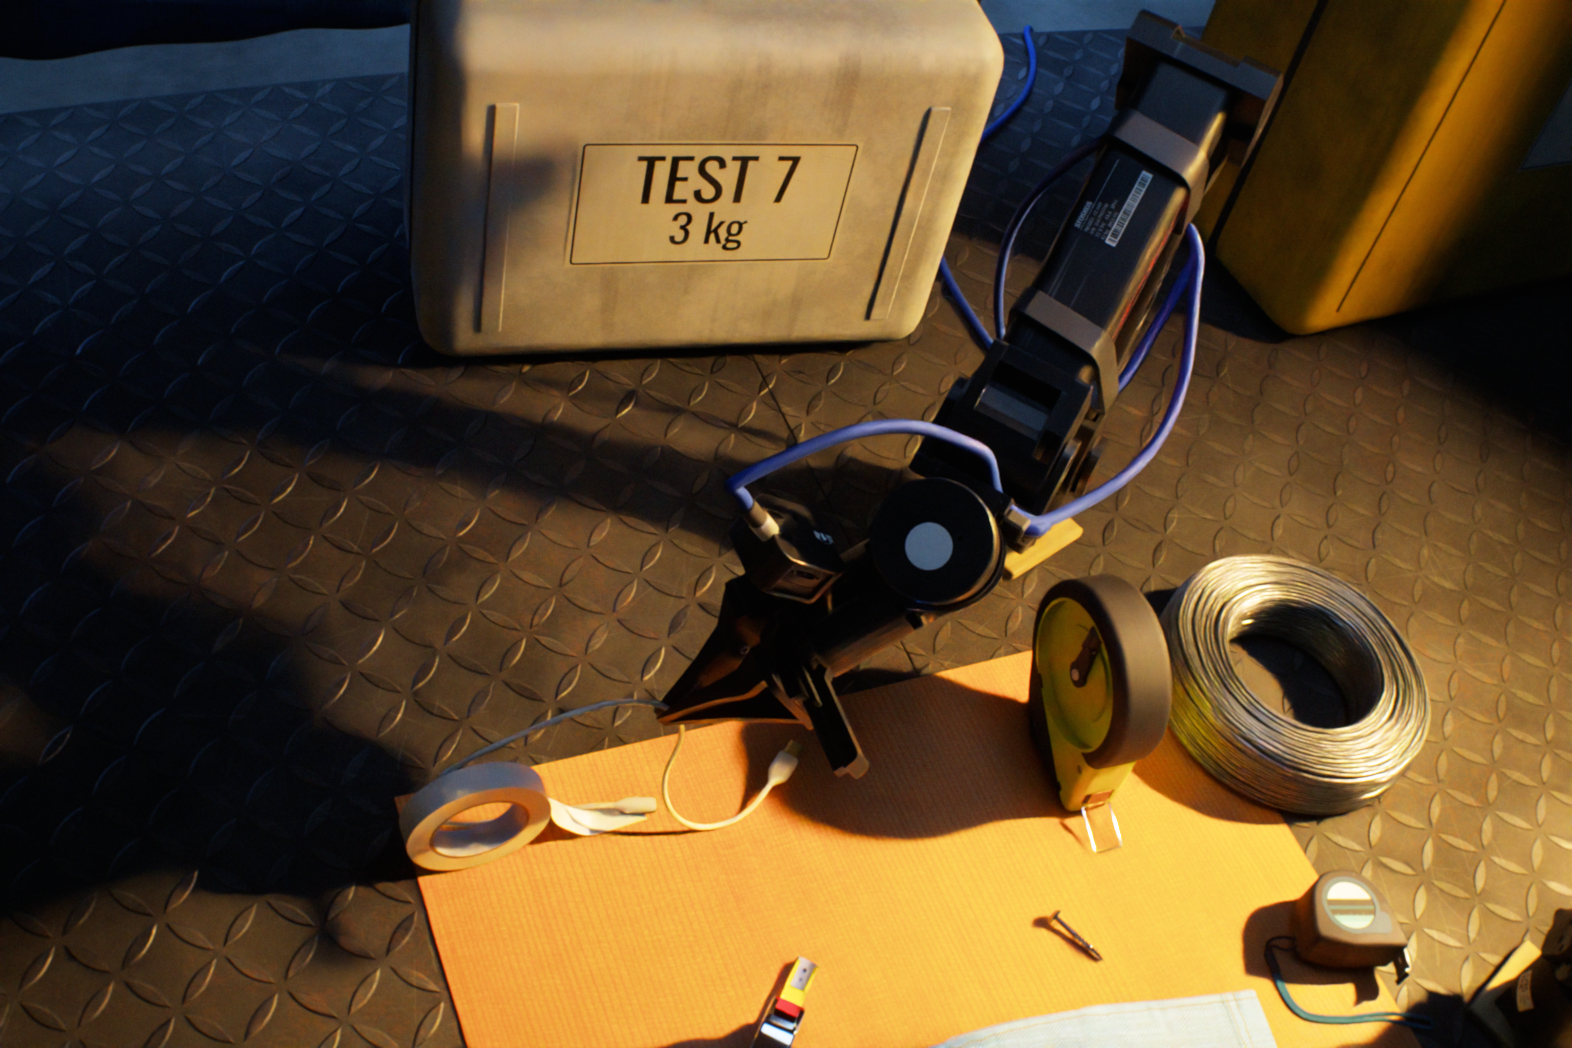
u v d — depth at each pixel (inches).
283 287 47.94
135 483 41.93
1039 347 33.43
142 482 42.00
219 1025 32.80
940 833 39.51
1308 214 51.91
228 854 35.48
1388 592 48.24
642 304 46.17
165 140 51.53
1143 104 33.74
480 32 38.56
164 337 45.65
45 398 43.25
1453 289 56.79
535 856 36.98
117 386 44.06
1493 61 46.90
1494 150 50.83
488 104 39.61
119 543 40.54
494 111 39.77
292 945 34.36
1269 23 51.38
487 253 43.19
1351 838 41.77
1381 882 40.98
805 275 46.88
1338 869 39.28
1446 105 47.56
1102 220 33.55
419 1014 33.92
